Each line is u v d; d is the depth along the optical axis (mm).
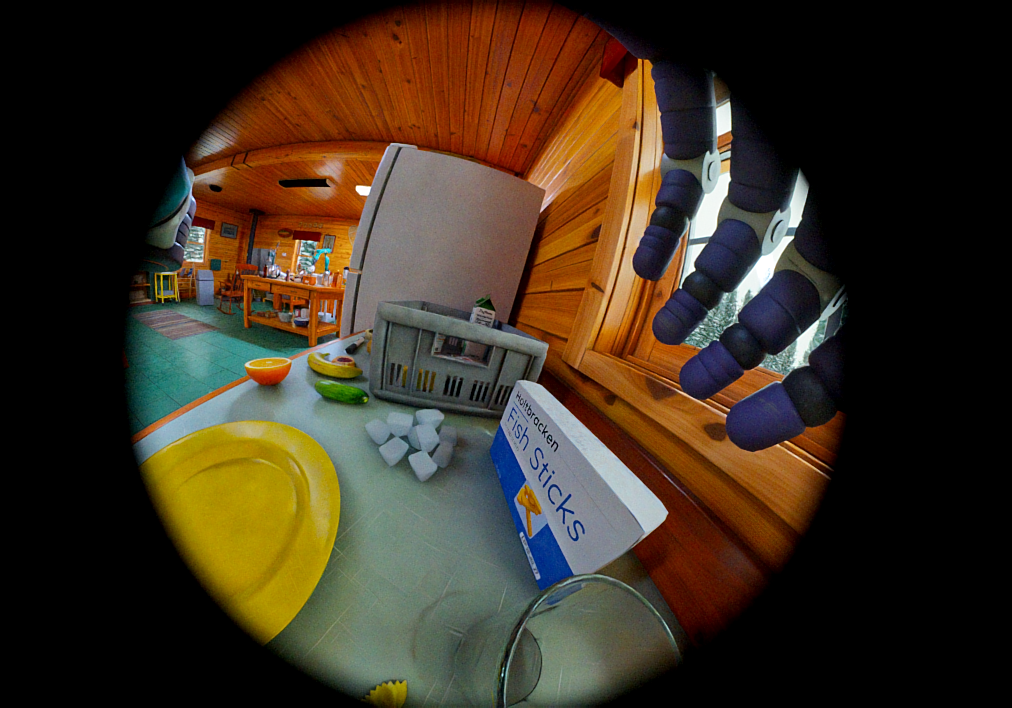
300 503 89
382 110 707
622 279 272
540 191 594
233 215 1924
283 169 1167
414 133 1007
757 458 53
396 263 619
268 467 99
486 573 98
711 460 88
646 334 287
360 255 580
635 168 204
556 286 497
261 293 1902
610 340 307
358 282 627
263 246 2947
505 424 223
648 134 169
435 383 295
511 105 663
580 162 419
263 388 180
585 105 369
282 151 789
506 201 597
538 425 160
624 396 209
